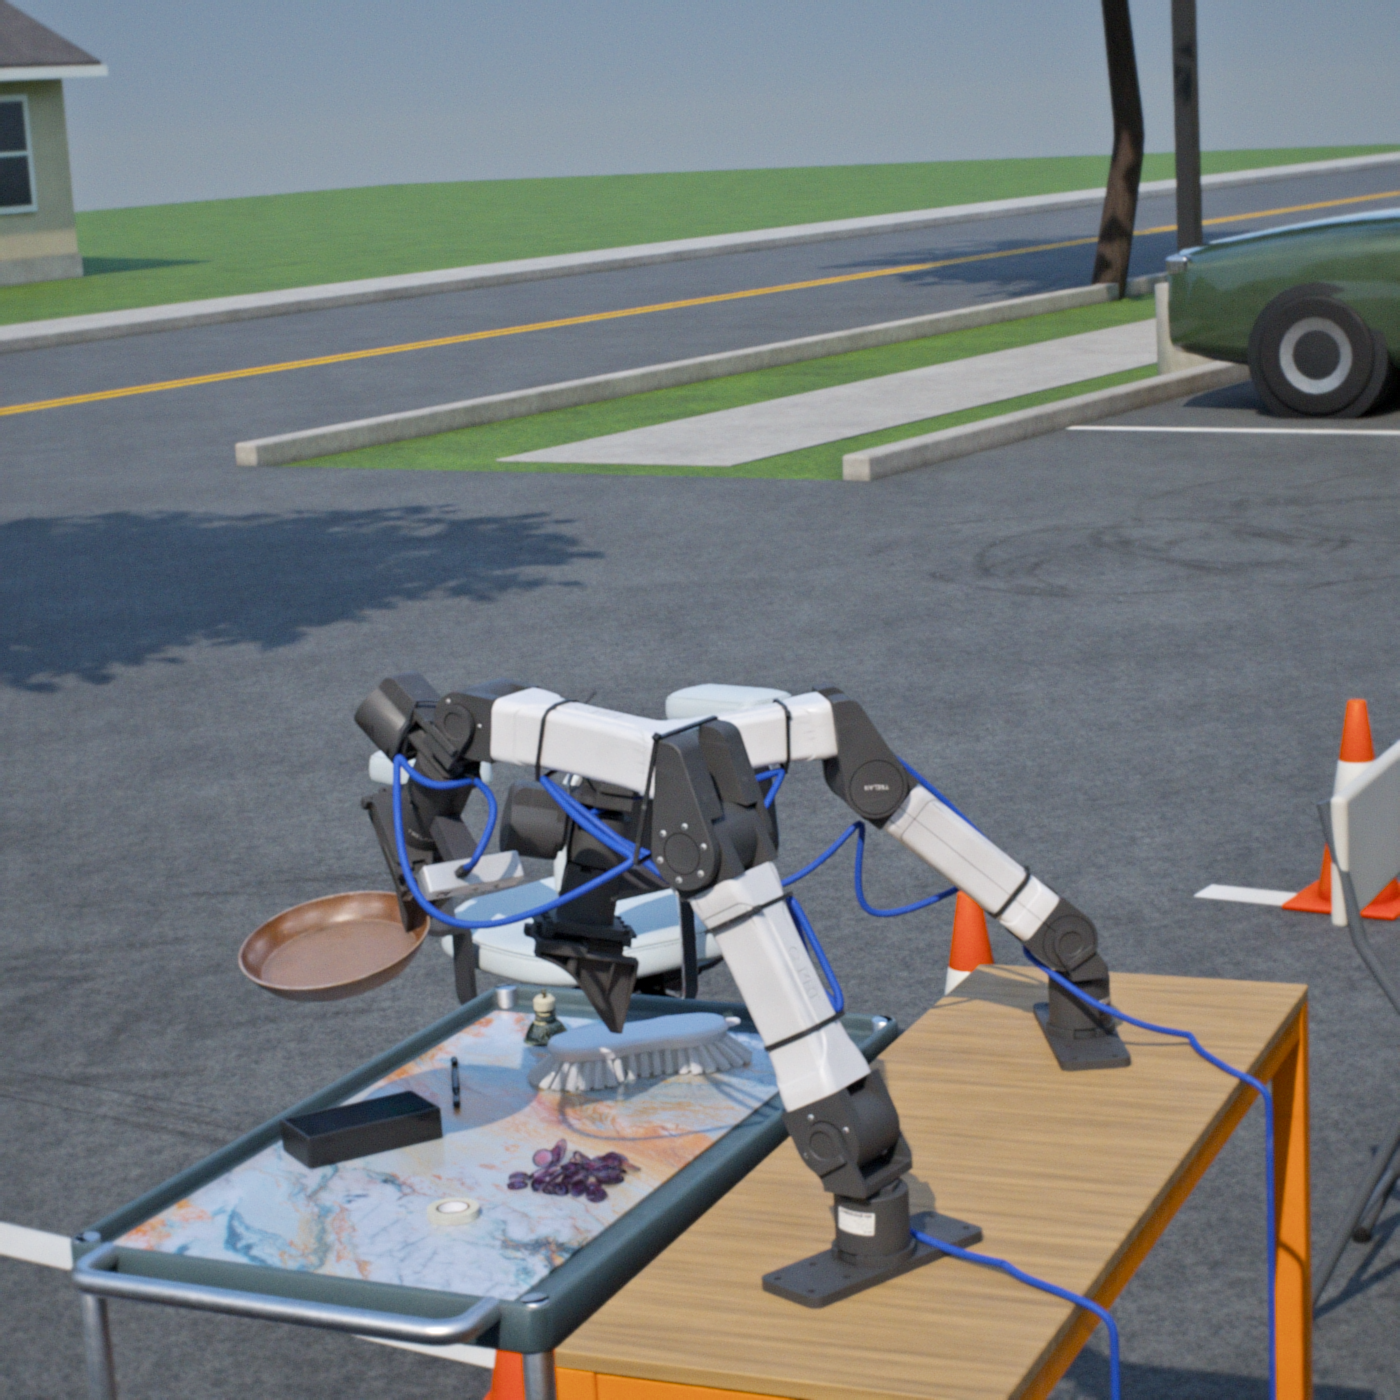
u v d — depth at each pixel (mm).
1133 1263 2533
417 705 2605
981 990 3202
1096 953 2963
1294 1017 3108
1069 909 2957
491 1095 2973
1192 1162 2715
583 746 2507
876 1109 2448
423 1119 2841
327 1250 2586
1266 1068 2988
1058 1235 2508
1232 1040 2988
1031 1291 2394
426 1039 3136
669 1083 2979
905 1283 2425
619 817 2863
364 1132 2811
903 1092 2890
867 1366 2271
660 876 2515
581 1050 2974
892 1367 2266
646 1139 2821
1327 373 15523
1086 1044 2971
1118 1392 2357
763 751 2874
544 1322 2403
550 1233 2598
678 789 2432
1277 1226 3189
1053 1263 2449
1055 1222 2537
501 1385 4058
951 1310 2366
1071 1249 2476
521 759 2543
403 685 2621
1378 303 15298
